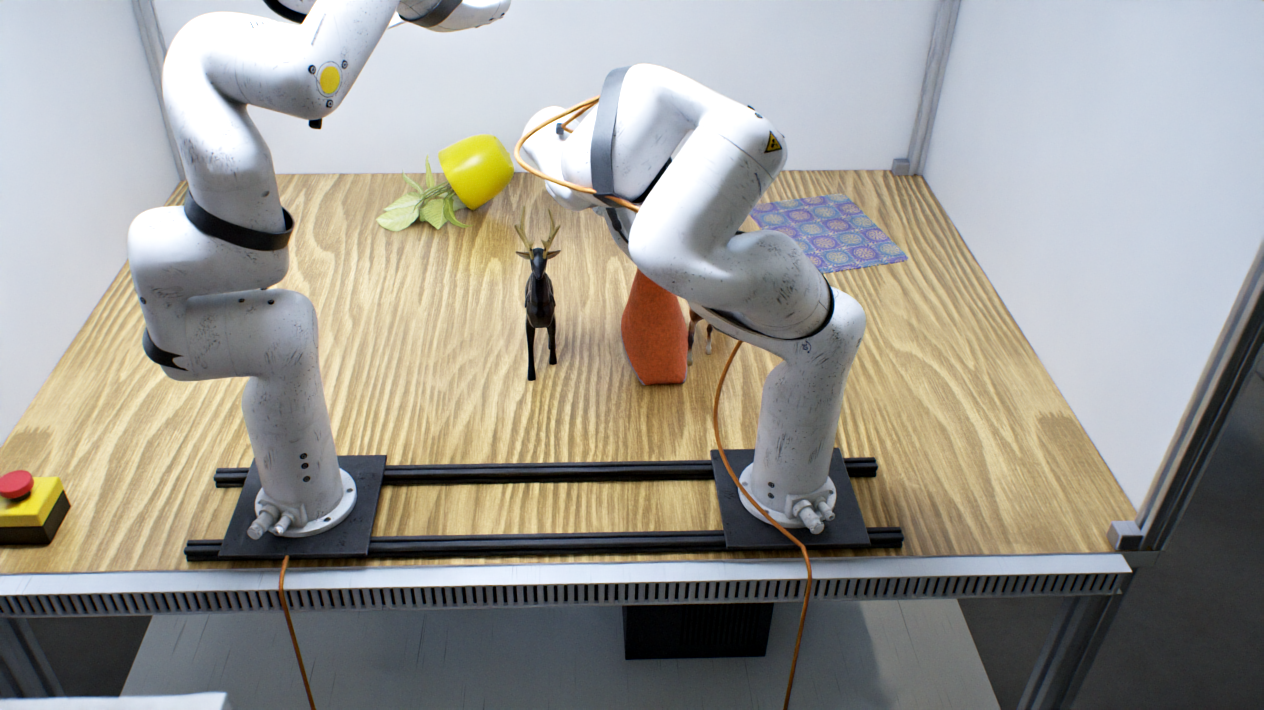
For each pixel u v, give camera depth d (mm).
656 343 1503
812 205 2005
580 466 1364
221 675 1780
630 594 1245
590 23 1935
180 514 1310
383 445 1422
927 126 2055
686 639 1782
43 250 1532
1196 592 2256
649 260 888
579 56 1973
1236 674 2082
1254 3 1087
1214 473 2570
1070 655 1414
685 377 1541
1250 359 1093
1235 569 2312
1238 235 1119
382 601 1242
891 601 1926
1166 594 2251
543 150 1245
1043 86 1574
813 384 1140
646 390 1527
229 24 968
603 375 1556
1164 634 2162
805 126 2076
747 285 898
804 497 1247
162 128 1985
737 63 1992
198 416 1469
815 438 1196
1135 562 1286
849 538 1251
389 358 1587
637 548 1258
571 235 1904
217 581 1225
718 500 1307
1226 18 1134
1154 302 1282
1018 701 2026
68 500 1311
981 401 1513
